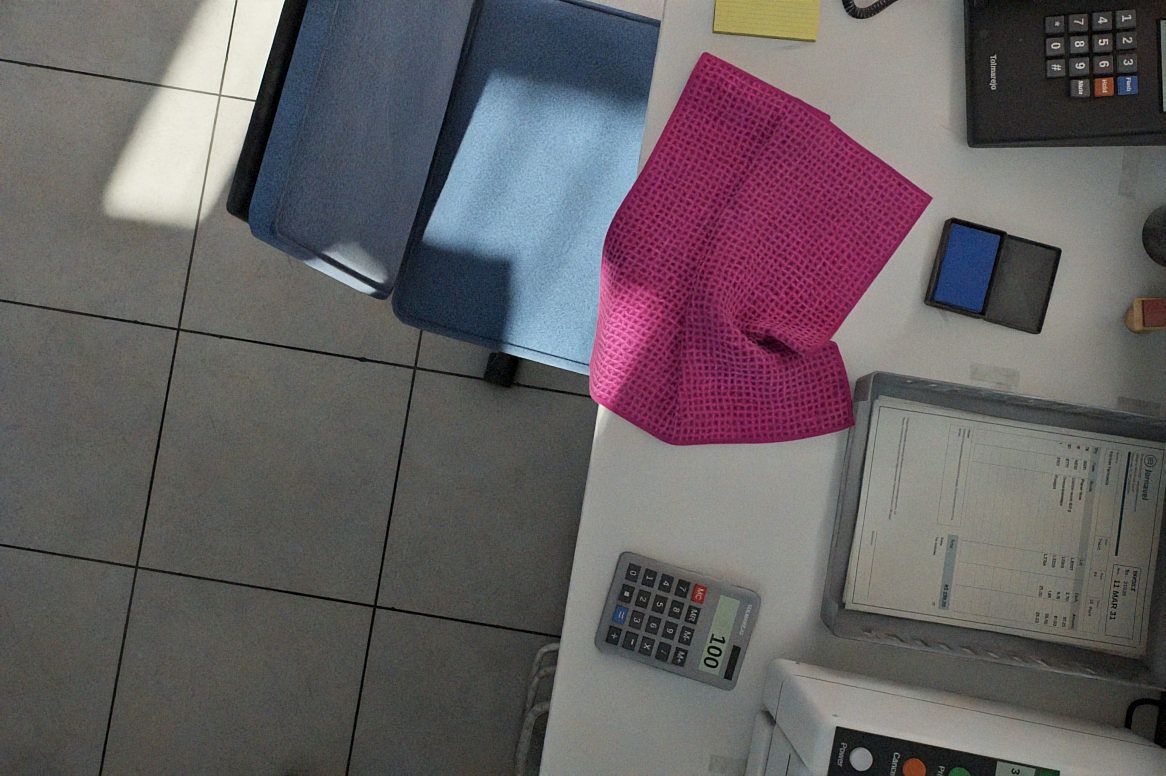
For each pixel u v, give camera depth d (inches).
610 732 42.44
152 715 71.35
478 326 54.20
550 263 54.17
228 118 72.73
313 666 71.45
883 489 42.43
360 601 71.59
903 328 42.98
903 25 43.40
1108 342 42.95
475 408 72.03
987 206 43.14
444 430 71.98
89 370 72.16
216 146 72.67
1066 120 41.53
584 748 42.42
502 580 71.63
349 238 44.17
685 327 42.47
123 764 71.25
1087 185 43.17
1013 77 41.98
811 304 42.90
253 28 72.94
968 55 42.63
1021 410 42.70
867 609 42.21
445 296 54.15
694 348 42.38
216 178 72.59
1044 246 42.87
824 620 41.48
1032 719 39.72
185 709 71.36
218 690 71.40
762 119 42.68
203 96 72.79
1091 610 42.12
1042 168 43.19
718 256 42.28
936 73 43.33
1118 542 42.21
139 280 72.36
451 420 72.00
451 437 71.96
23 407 72.08
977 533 42.32
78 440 71.99
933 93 43.31
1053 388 42.89
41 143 72.69
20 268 72.40
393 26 43.02
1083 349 42.94
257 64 72.86
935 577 42.26
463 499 71.82
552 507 71.79
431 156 52.90
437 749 71.25
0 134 72.72
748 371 42.15
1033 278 42.92
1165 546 42.51
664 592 42.05
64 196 72.57
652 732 42.44
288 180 37.45
